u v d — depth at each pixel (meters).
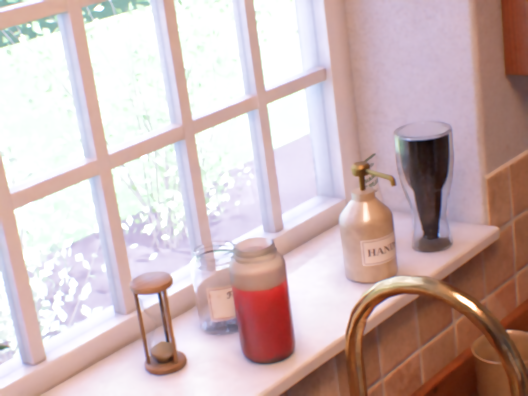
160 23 1.517
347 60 1.816
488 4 1.674
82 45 1.402
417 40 1.724
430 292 1.245
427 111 1.758
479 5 1.653
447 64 1.703
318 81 1.785
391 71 1.777
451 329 1.702
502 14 1.701
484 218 1.758
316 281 1.628
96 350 1.471
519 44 1.699
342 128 1.829
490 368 1.607
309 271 1.668
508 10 1.691
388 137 1.828
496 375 1.605
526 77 1.798
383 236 1.573
